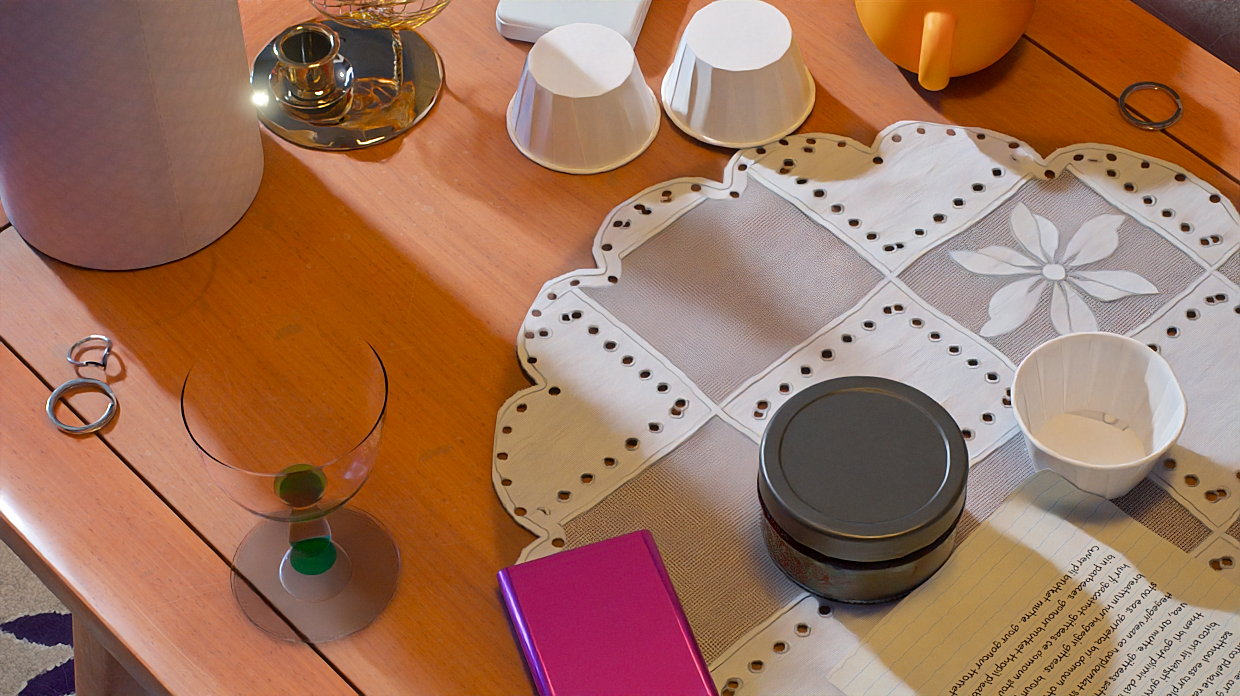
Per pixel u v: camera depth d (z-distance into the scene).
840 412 1.153
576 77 1.300
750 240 1.284
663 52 1.366
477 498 1.195
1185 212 1.289
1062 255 1.272
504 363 1.243
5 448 1.216
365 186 1.312
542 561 1.158
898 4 1.303
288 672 1.140
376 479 1.203
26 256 1.288
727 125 1.313
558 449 1.208
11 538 1.199
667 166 1.317
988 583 1.159
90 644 1.479
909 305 1.256
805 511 1.120
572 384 1.228
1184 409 1.165
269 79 1.342
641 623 1.138
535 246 1.287
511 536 1.182
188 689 1.136
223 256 1.286
